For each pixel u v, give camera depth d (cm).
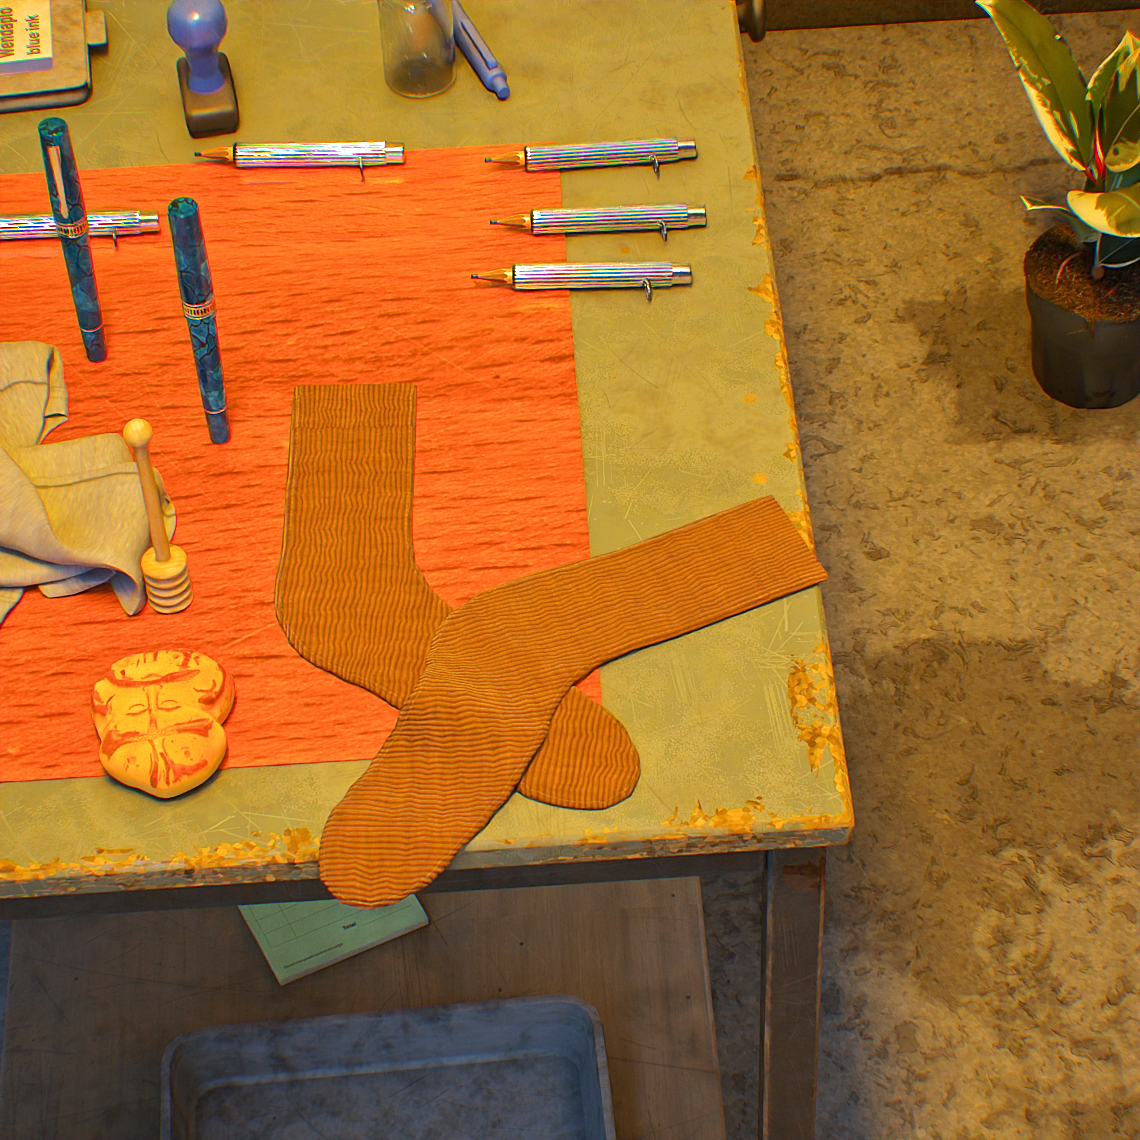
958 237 276.0
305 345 155.1
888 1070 218.8
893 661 243.7
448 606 143.0
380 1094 191.3
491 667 139.8
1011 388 263.3
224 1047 190.4
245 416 151.9
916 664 243.4
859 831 232.7
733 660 140.8
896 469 257.4
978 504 254.5
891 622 246.3
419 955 198.6
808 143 285.1
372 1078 192.1
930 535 252.4
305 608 143.0
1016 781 235.4
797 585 143.2
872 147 284.5
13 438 150.7
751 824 134.7
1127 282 255.2
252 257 159.6
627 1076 192.1
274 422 151.6
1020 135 285.0
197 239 141.4
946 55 292.9
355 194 162.6
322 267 158.9
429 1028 190.9
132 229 160.3
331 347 155.0
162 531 140.6
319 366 154.1
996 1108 216.4
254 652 141.8
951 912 227.6
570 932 199.4
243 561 145.6
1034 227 276.6
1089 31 294.6
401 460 149.1
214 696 137.6
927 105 288.2
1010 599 247.6
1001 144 284.2
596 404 151.9
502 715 137.2
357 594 143.5
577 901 201.0
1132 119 244.5
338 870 133.8
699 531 145.6
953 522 253.3
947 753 237.4
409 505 147.2
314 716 139.2
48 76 167.6
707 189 162.2
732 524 145.8
